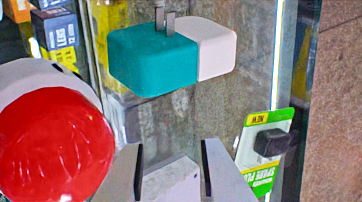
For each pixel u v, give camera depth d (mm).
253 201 164
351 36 2232
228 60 329
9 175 249
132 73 299
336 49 2202
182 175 386
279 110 477
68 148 250
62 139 249
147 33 319
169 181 380
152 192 370
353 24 2202
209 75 324
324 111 2357
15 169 247
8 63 285
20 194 254
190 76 313
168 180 381
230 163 189
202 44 310
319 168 2559
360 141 2718
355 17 2189
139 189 183
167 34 313
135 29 325
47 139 247
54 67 287
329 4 2034
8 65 283
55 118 252
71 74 291
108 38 315
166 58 295
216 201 166
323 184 2660
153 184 378
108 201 170
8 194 255
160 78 299
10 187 252
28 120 249
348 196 2917
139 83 297
